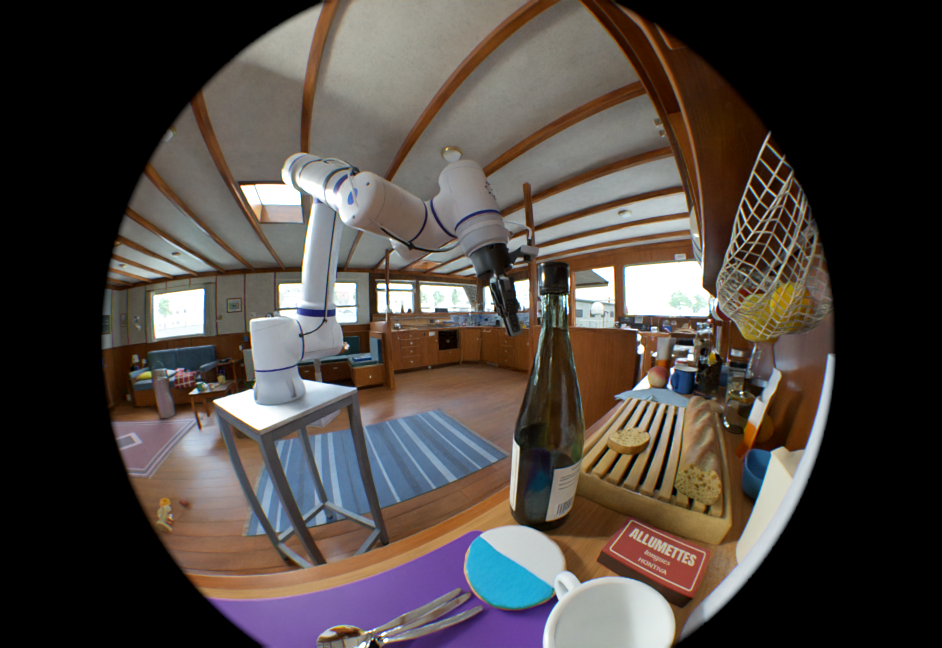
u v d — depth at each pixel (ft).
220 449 4.272
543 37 1.283
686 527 0.454
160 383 4.456
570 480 0.650
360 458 2.623
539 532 0.637
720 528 0.344
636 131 2.675
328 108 2.278
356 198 0.985
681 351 3.334
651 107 1.963
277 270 11.096
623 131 2.793
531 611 0.366
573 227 8.184
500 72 2.006
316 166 1.347
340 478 4.427
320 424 6.881
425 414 8.410
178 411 5.473
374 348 12.235
